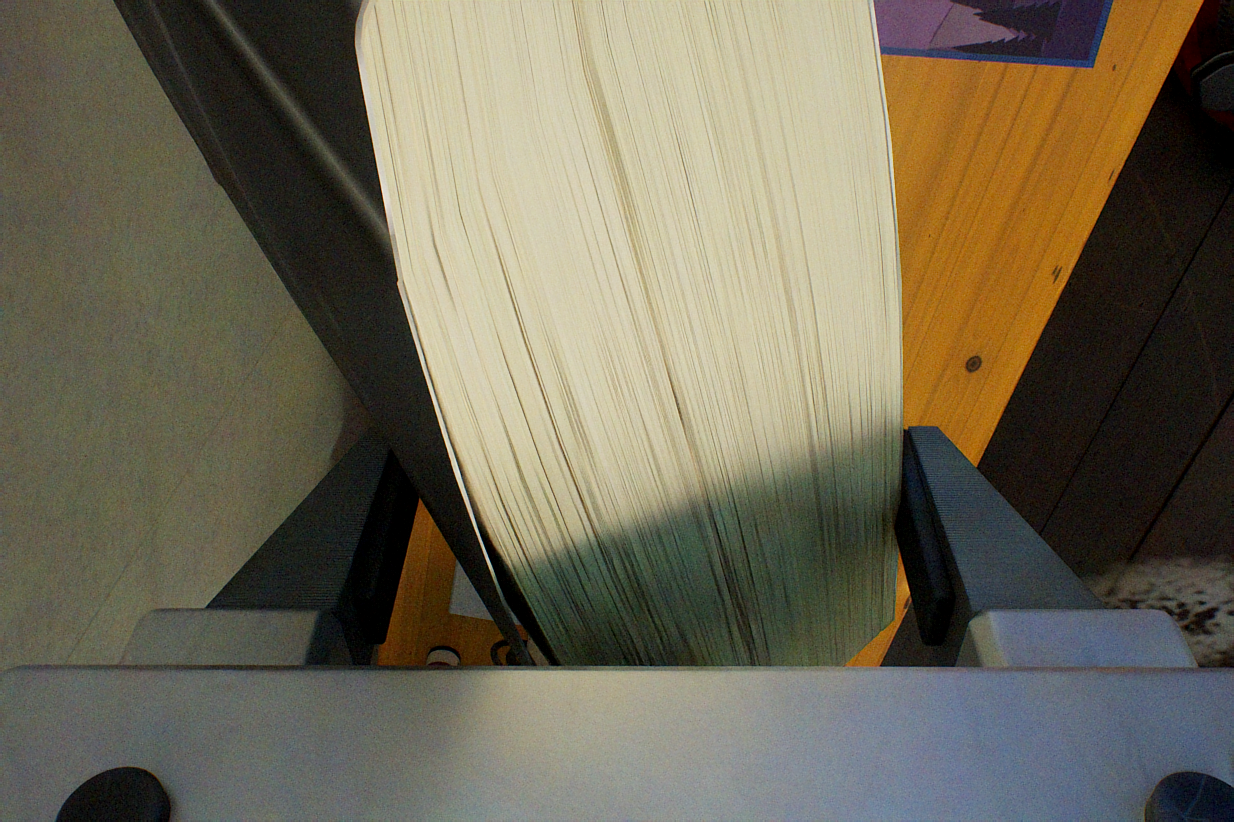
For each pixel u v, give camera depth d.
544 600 0.085
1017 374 0.636
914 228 0.585
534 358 0.067
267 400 0.500
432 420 0.068
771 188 0.070
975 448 0.667
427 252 0.057
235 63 0.076
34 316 0.259
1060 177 0.567
